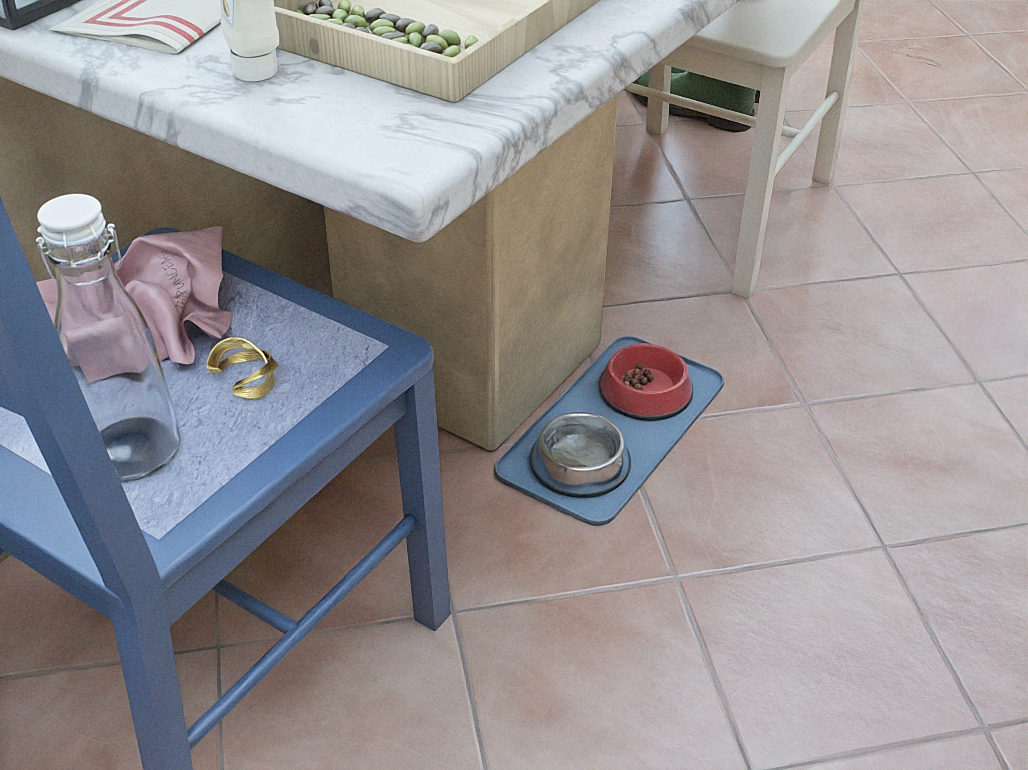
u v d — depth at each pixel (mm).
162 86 1117
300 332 1334
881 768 1452
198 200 1756
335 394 1260
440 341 1769
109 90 1132
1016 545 1726
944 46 2950
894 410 1940
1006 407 1950
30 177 1487
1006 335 2091
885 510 1775
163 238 1313
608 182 1828
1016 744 1479
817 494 1797
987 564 1698
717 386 1973
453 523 1743
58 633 1584
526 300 1743
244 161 1076
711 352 2043
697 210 2372
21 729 1473
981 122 2663
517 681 1541
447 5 1240
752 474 1827
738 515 1763
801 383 1987
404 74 1110
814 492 1800
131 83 1123
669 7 1264
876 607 1638
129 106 1128
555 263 1778
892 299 2164
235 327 1339
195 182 1737
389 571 1674
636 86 2314
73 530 1112
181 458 1184
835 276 2214
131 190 1638
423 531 1474
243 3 1064
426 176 1004
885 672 1558
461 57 1080
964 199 2421
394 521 1744
